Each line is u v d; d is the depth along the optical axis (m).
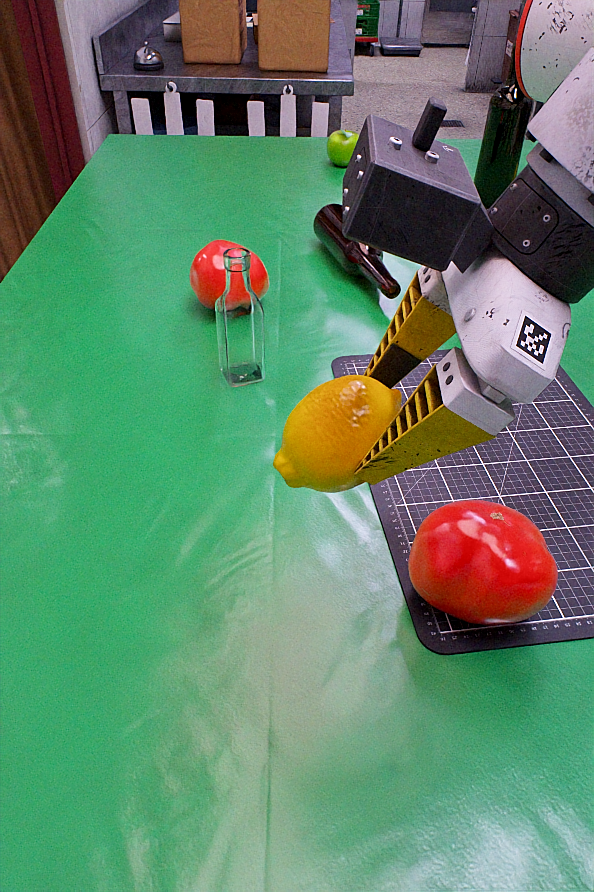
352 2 5.370
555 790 0.458
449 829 0.438
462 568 0.511
